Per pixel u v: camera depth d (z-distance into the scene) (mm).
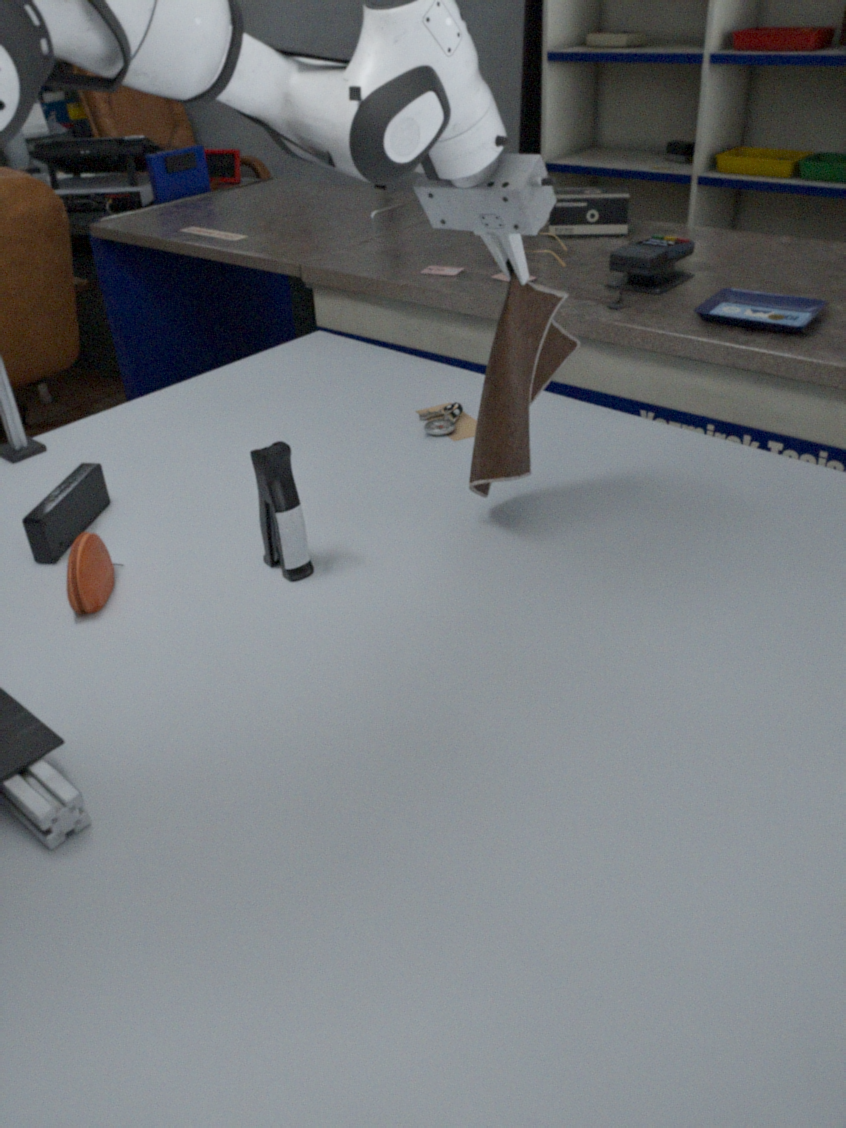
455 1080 631
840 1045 639
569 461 1397
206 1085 635
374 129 848
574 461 1396
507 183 975
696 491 1302
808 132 3207
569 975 692
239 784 870
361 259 1973
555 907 742
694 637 1026
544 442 1456
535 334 1183
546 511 1274
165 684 998
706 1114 605
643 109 3523
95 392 3911
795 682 955
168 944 729
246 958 716
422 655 1020
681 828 803
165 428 1566
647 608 1075
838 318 1529
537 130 3740
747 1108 607
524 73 3673
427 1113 613
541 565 1161
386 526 1259
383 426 1533
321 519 1283
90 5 650
